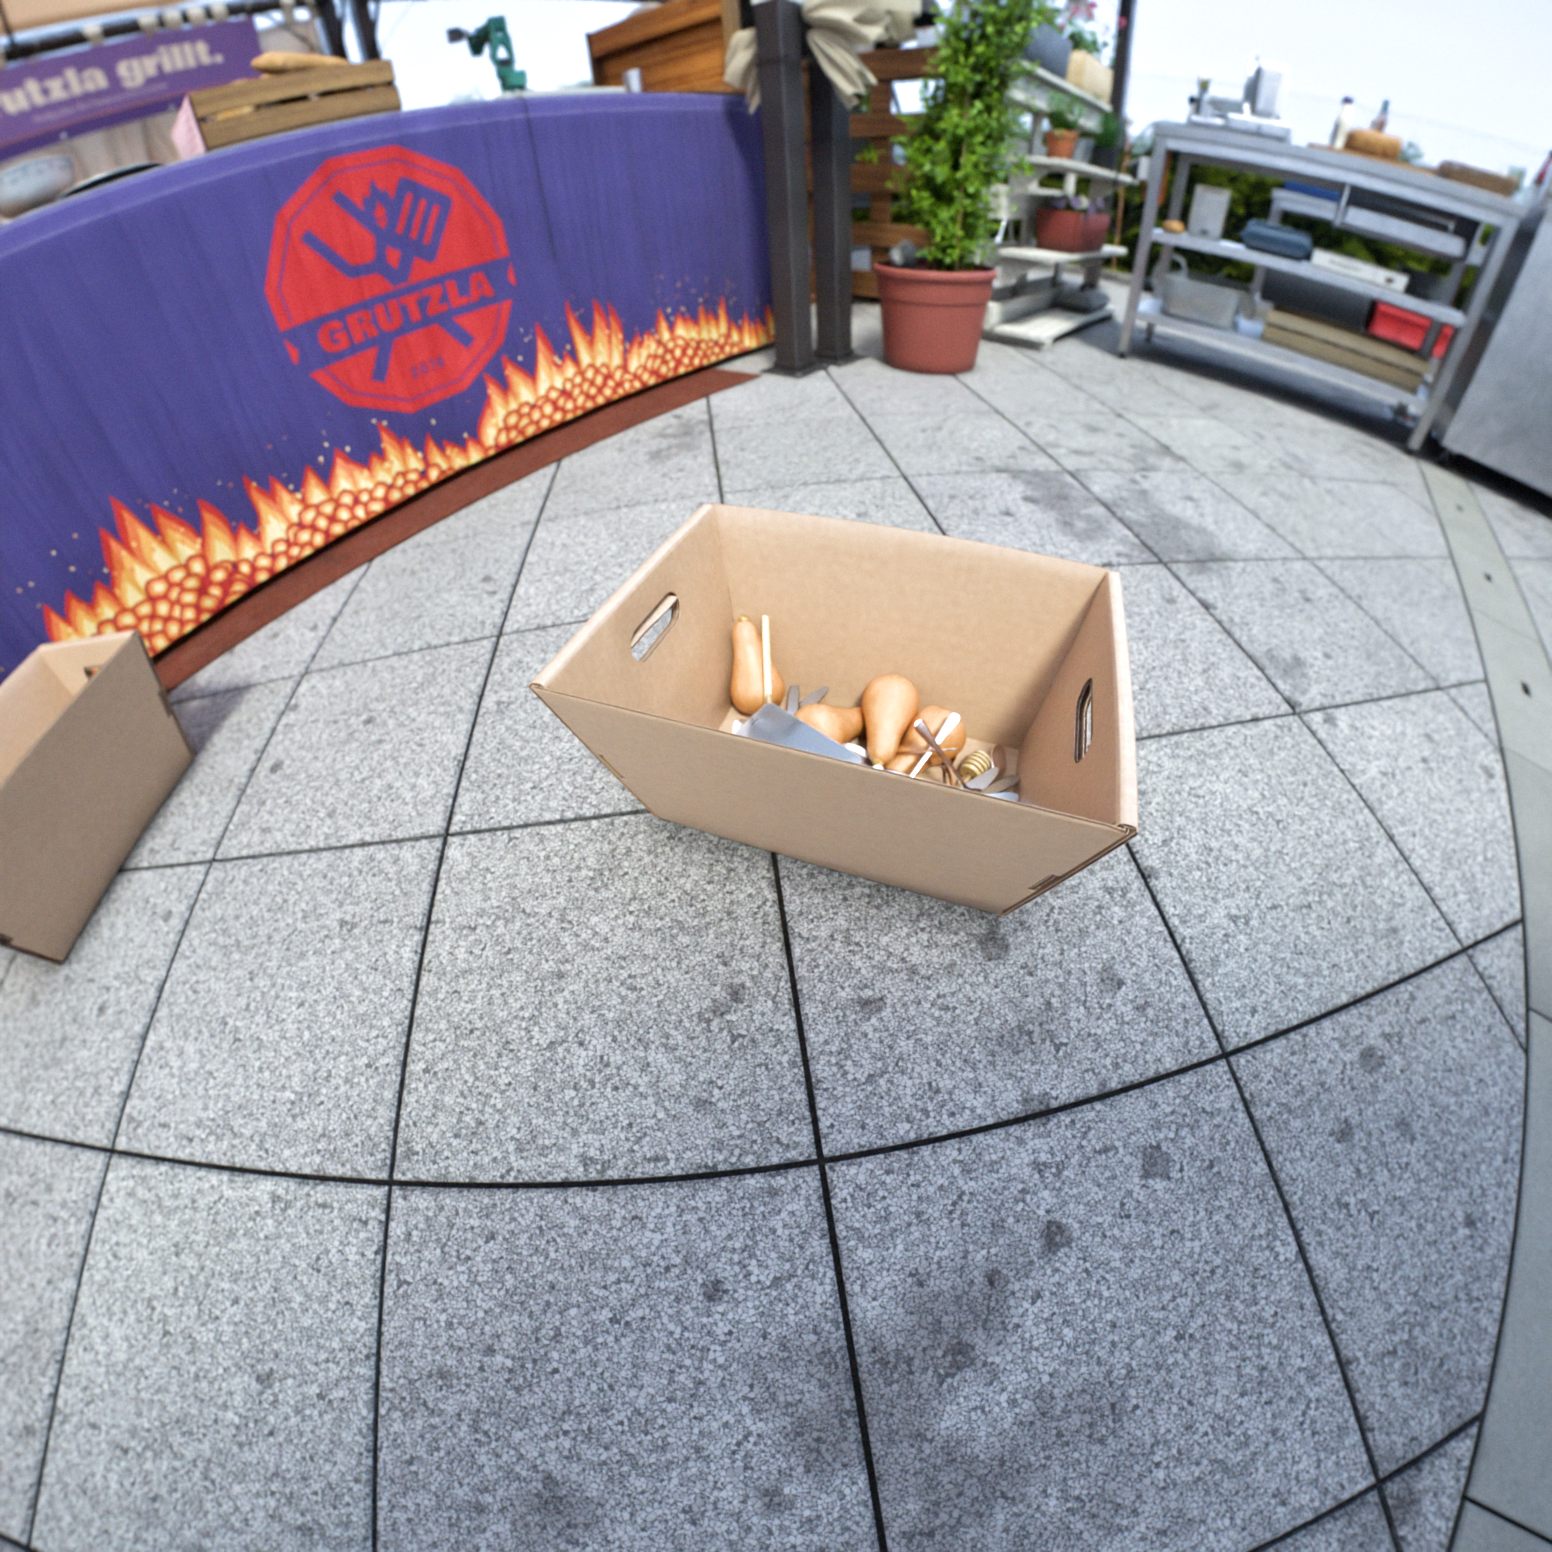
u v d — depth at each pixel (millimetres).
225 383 917
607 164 1272
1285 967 529
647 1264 414
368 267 1013
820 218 1597
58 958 573
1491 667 809
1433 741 706
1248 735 741
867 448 1387
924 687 748
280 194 803
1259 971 532
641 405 1708
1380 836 614
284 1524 245
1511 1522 168
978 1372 344
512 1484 293
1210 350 2273
